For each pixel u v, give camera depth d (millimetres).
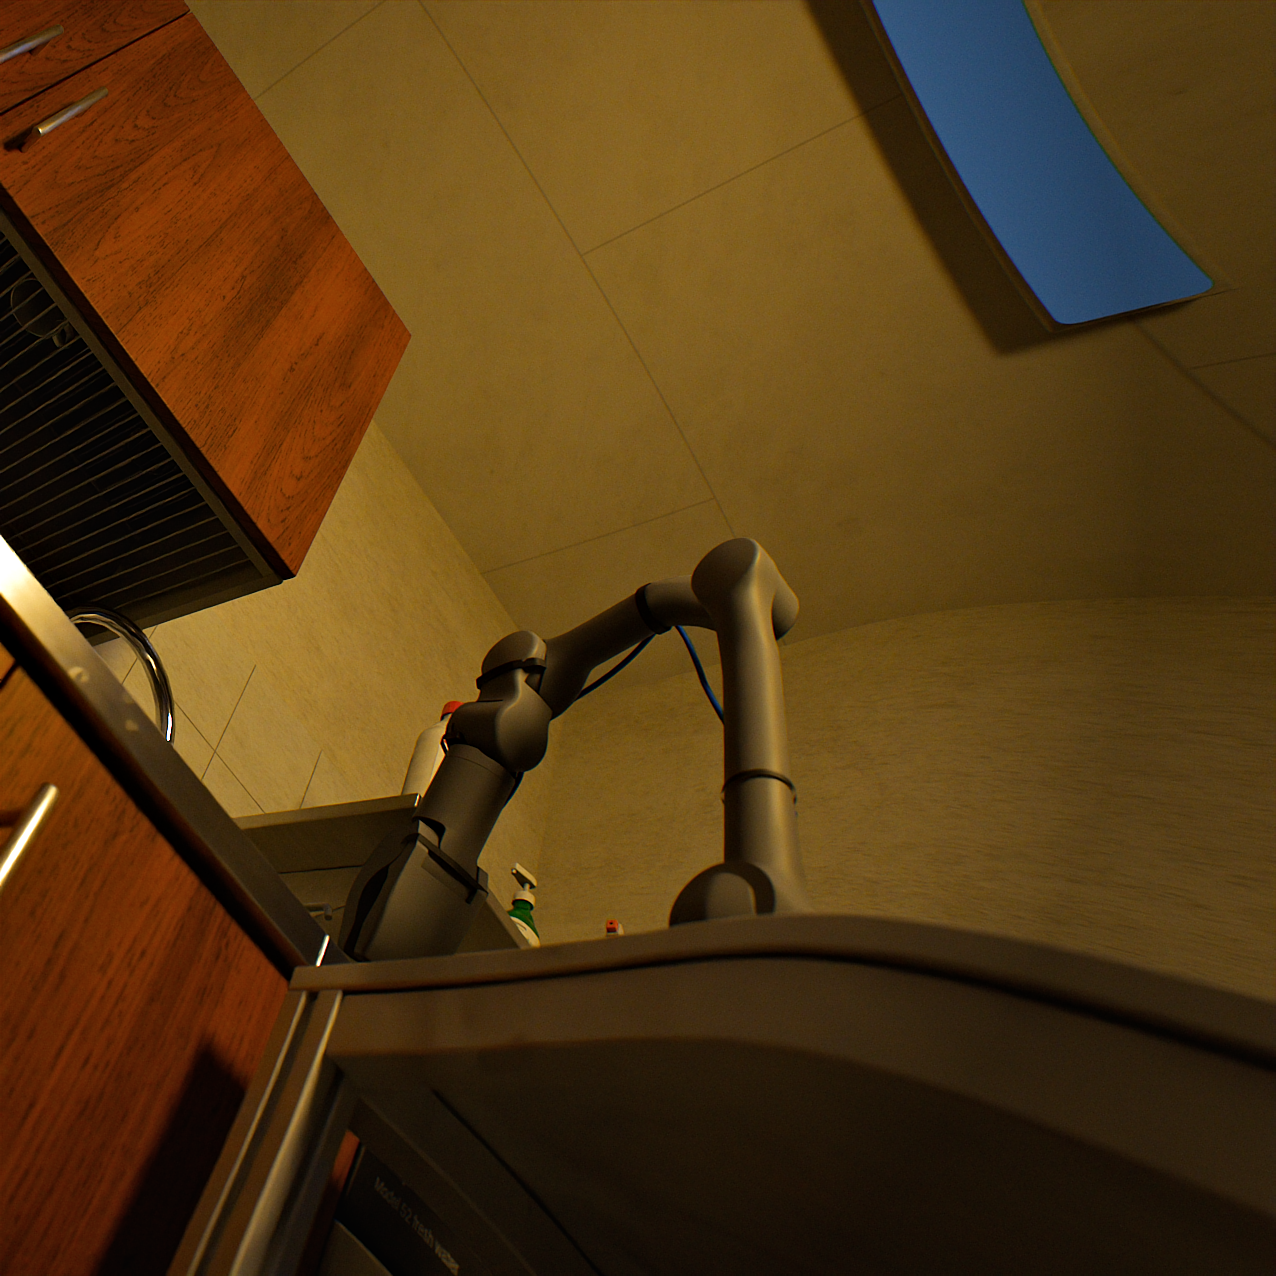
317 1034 486
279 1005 597
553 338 1919
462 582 2230
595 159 1698
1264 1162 287
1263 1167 286
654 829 1892
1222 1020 300
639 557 2085
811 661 1922
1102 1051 301
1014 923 1405
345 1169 585
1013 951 316
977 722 1616
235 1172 445
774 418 1776
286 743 1607
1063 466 1610
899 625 1838
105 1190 473
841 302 1604
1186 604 1664
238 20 1865
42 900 511
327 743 1690
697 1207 467
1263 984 1332
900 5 1338
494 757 867
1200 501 1596
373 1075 466
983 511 1684
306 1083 464
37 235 988
